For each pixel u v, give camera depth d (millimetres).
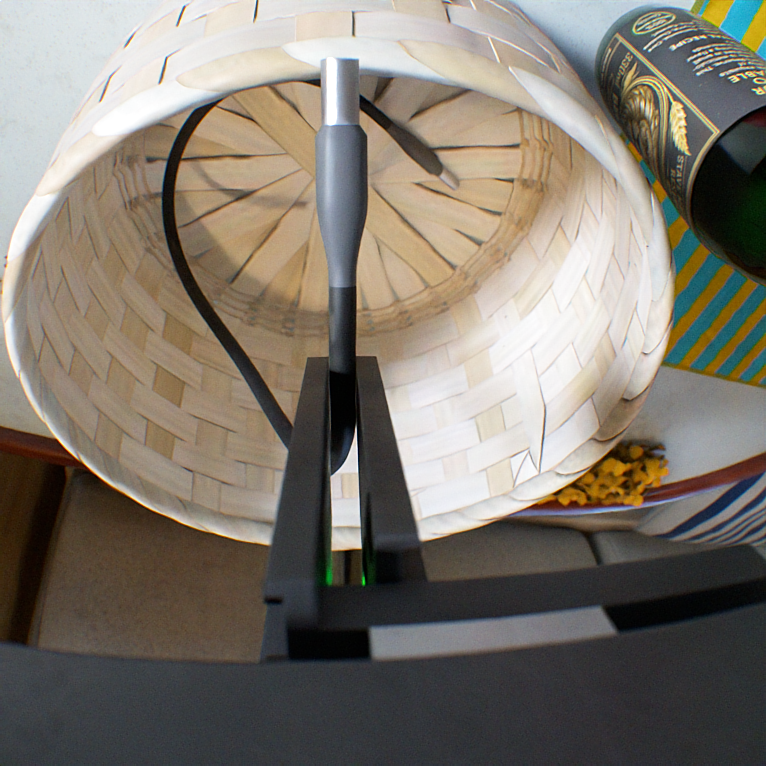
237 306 326
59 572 740
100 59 228
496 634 50
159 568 799
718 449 493
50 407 170
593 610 53
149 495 208
